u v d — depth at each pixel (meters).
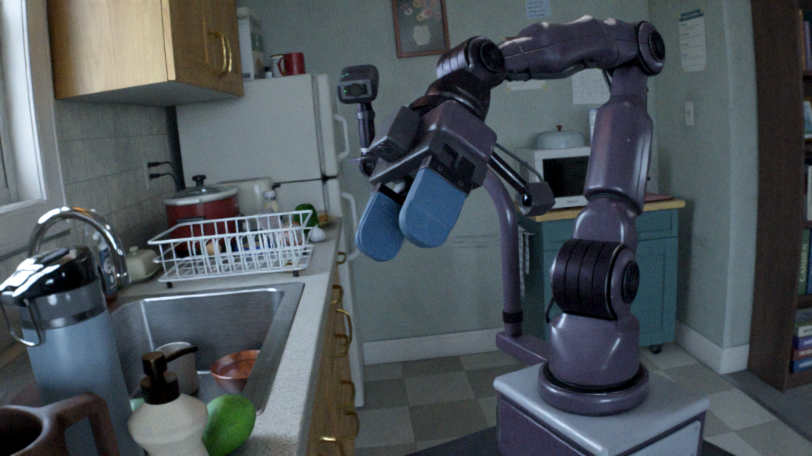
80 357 0.436
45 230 0.908
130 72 1.240
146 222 1.774
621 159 0.605
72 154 1.312
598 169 0.619
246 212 1.923
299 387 0.741
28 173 1.154
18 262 1.040
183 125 2.074
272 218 1.800
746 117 2.160
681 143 2.586
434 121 0.421
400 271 2.894
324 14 2.638
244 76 2.100
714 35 2.170
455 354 2.980
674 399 0.582
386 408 2.479
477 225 2.868
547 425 0.605
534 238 2.578
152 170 1.877
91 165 1.416
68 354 0.430
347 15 2.645
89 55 1.226
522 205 0.488
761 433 1.856
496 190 0.796
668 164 2.740
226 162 2.109
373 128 0.979
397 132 0.431
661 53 0.648
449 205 0.408
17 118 1.129
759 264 2.241
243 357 1.196
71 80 1.234
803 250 1.997
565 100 2.769
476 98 0.469
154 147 1.911
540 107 2.770
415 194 0.396
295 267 1.316
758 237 2.235
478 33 2.688
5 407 0.340
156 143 1.934
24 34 1.098
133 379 1.167
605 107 0.637
